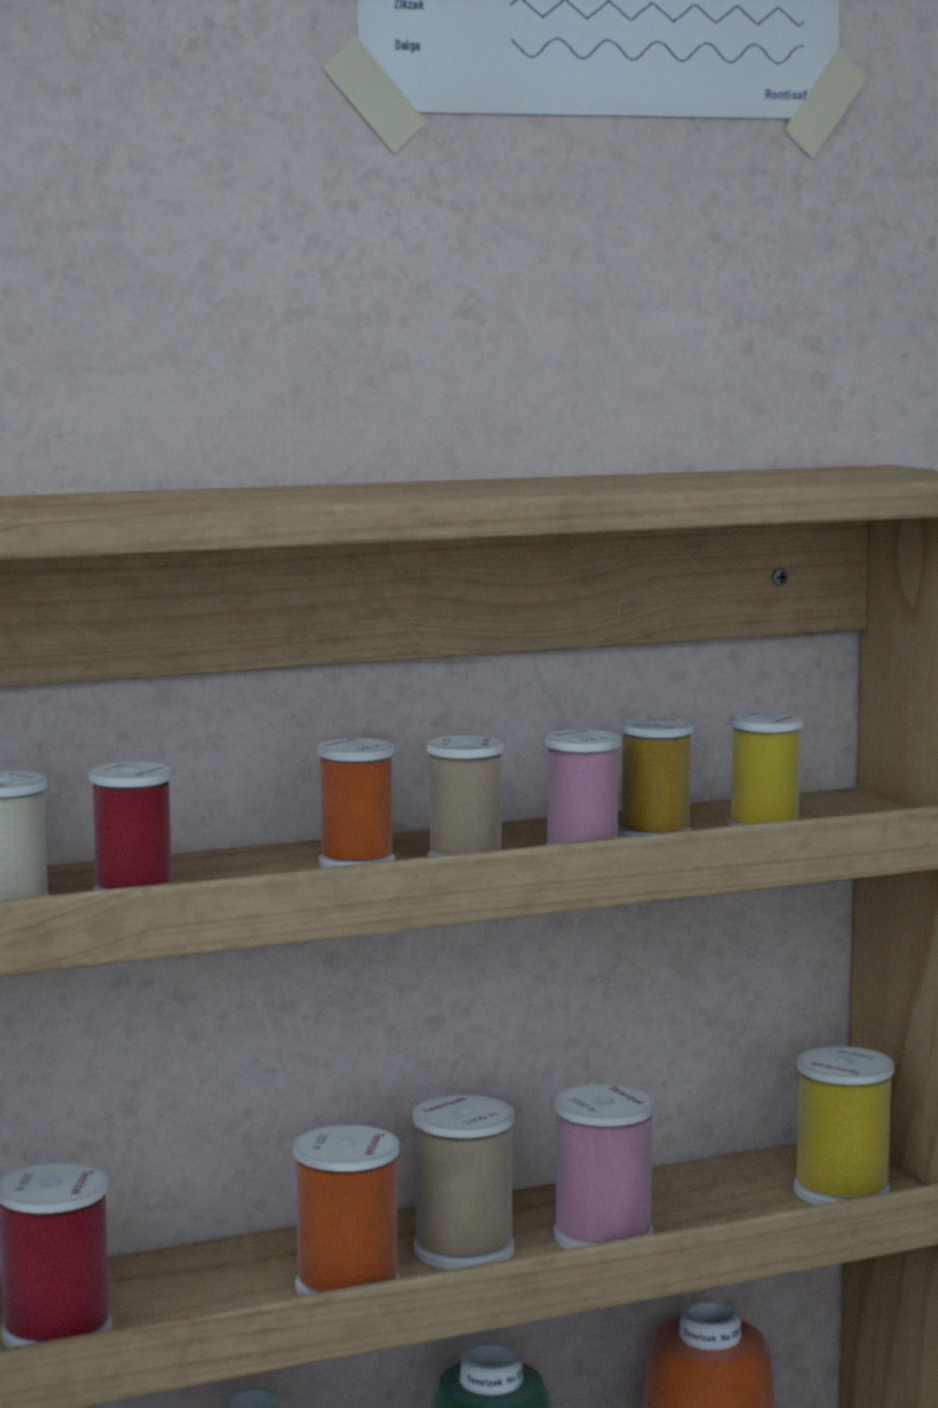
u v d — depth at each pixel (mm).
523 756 931
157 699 867
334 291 868
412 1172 942
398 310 880
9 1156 874
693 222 922
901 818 894
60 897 767
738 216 930
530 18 880
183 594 856
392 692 904
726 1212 935
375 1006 924
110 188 829
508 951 943
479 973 940
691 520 842
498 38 876
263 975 902
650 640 937
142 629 852
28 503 796
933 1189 930
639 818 889
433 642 899
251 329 858
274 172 852
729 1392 930
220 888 788
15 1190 811
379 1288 838
